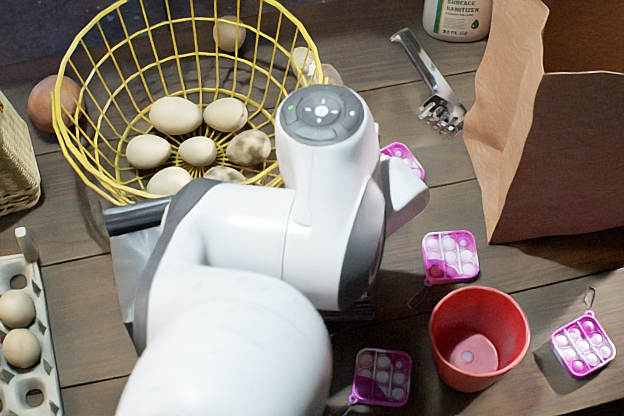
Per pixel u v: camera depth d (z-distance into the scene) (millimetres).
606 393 1147
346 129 810
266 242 811
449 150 1303
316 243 806
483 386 1112
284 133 816
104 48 1381
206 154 1256
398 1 1421
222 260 818
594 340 1167
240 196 834
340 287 811
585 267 1225
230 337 549
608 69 1203
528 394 1148
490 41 1116
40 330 1155
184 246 752
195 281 647
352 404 1143
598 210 1196
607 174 1113
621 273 1220
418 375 1159
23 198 1236
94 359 1167
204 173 1279
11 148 1155
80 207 1262
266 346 554
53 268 1222
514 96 1111
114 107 1334
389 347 1176
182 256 731
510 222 1201
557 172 1096
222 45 1344
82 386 1150
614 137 1034
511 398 1145
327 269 805
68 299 1203
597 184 1127
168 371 522
